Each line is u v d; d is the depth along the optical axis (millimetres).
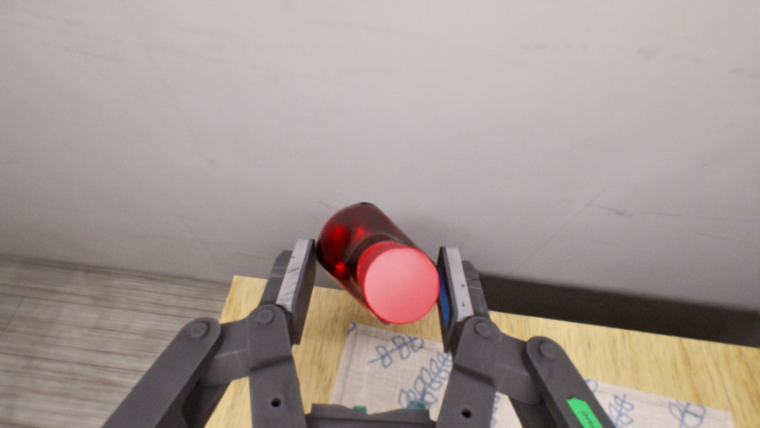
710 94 362
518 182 522
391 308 94
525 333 322
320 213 669
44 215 824
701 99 368
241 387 288
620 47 330
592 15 309
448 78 380
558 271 776
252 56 384
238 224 750
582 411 96
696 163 448
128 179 639
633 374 310
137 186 658
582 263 729
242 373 117
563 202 552
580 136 431
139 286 1111
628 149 441
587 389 102
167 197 682
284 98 431
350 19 336
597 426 93
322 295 328
